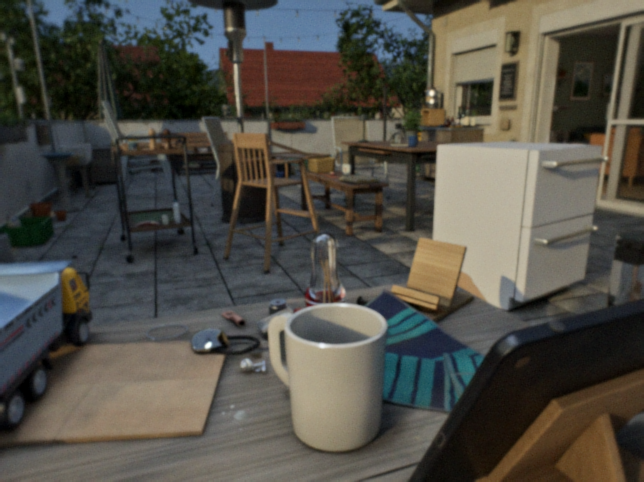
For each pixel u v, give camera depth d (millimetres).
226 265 3209
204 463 354
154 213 3863
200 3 4355
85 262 3301
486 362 206
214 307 2485
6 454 365
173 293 2692
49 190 6046
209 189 6808
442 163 2562
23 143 5100
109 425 391
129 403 421
